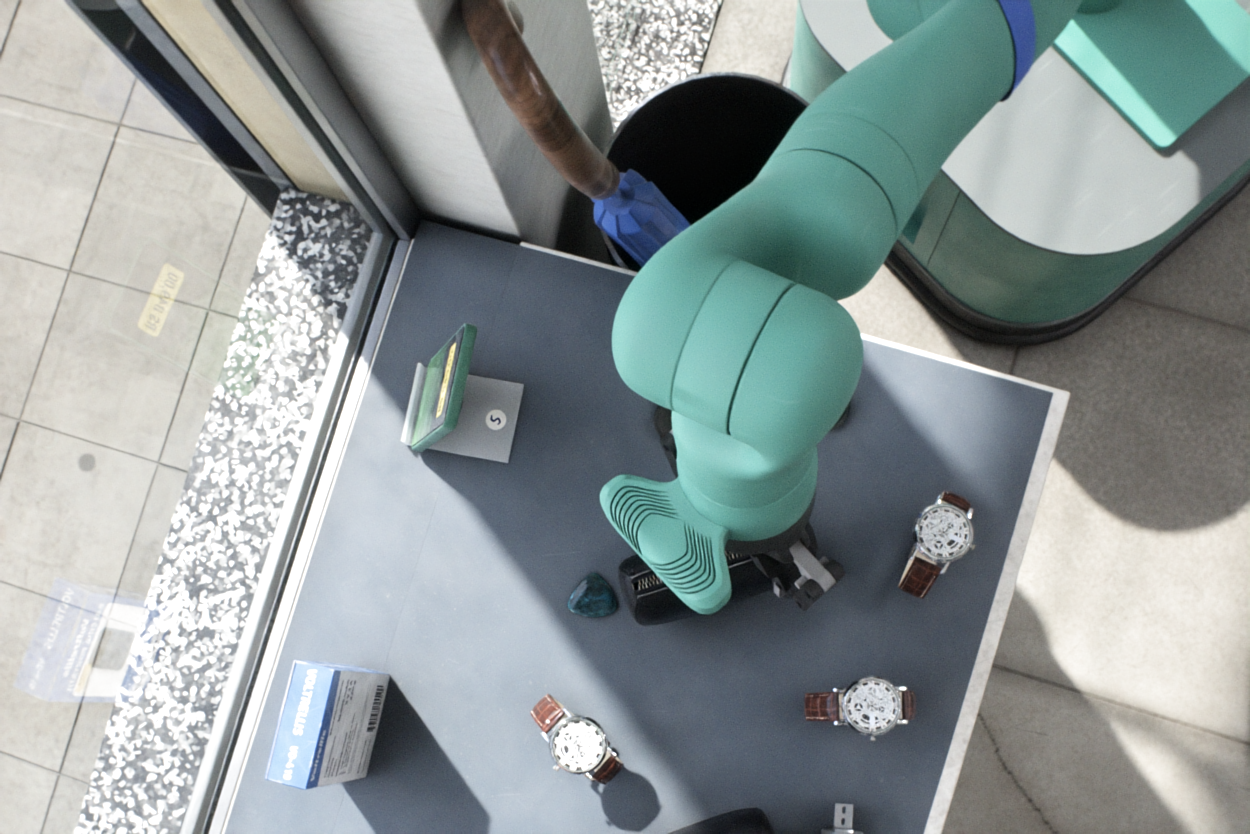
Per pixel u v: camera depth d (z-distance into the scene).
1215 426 1.440
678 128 1.133
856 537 0.930
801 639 0.929
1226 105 1.174
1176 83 1.172
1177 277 1.458
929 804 0.909
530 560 0.958
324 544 0.979
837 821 0.900
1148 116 1.173
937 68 0.593
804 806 0.920
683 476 0.679
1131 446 1.450
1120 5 1.184
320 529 0.980
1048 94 1.196
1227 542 1.429
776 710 0.927
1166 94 1.172
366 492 0.978
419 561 0.969
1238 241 1.453
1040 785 1.435
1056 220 1.186
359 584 0.973
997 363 1.477
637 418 0.956
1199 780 1.413
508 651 0.955
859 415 0.936
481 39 0.665
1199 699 1.420
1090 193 1.184
